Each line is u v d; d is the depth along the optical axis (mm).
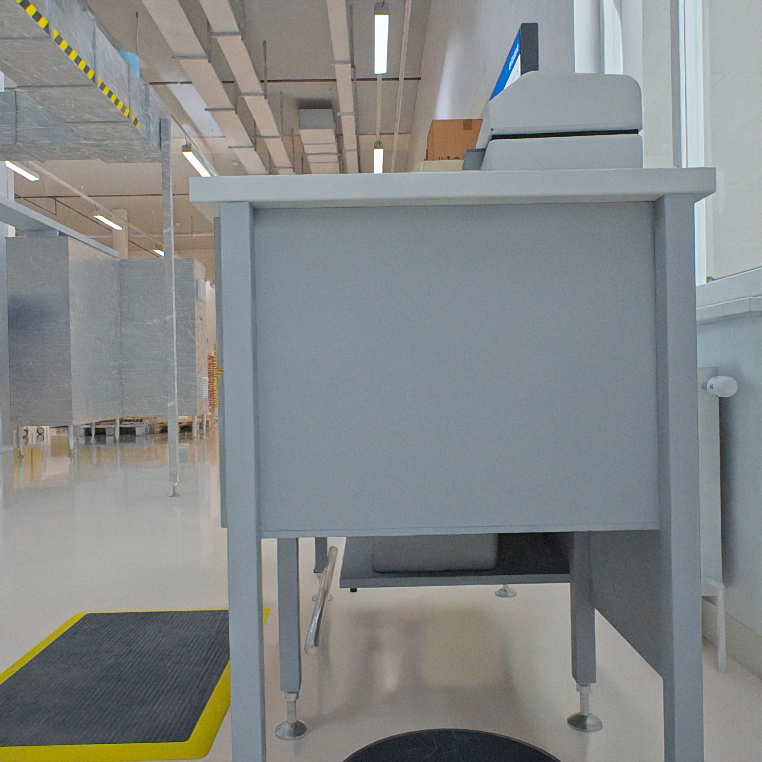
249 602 970
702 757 978
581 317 1014
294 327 1010
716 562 1781
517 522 1015
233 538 970
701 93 2241
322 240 1009
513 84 1046
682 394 974
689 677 977
